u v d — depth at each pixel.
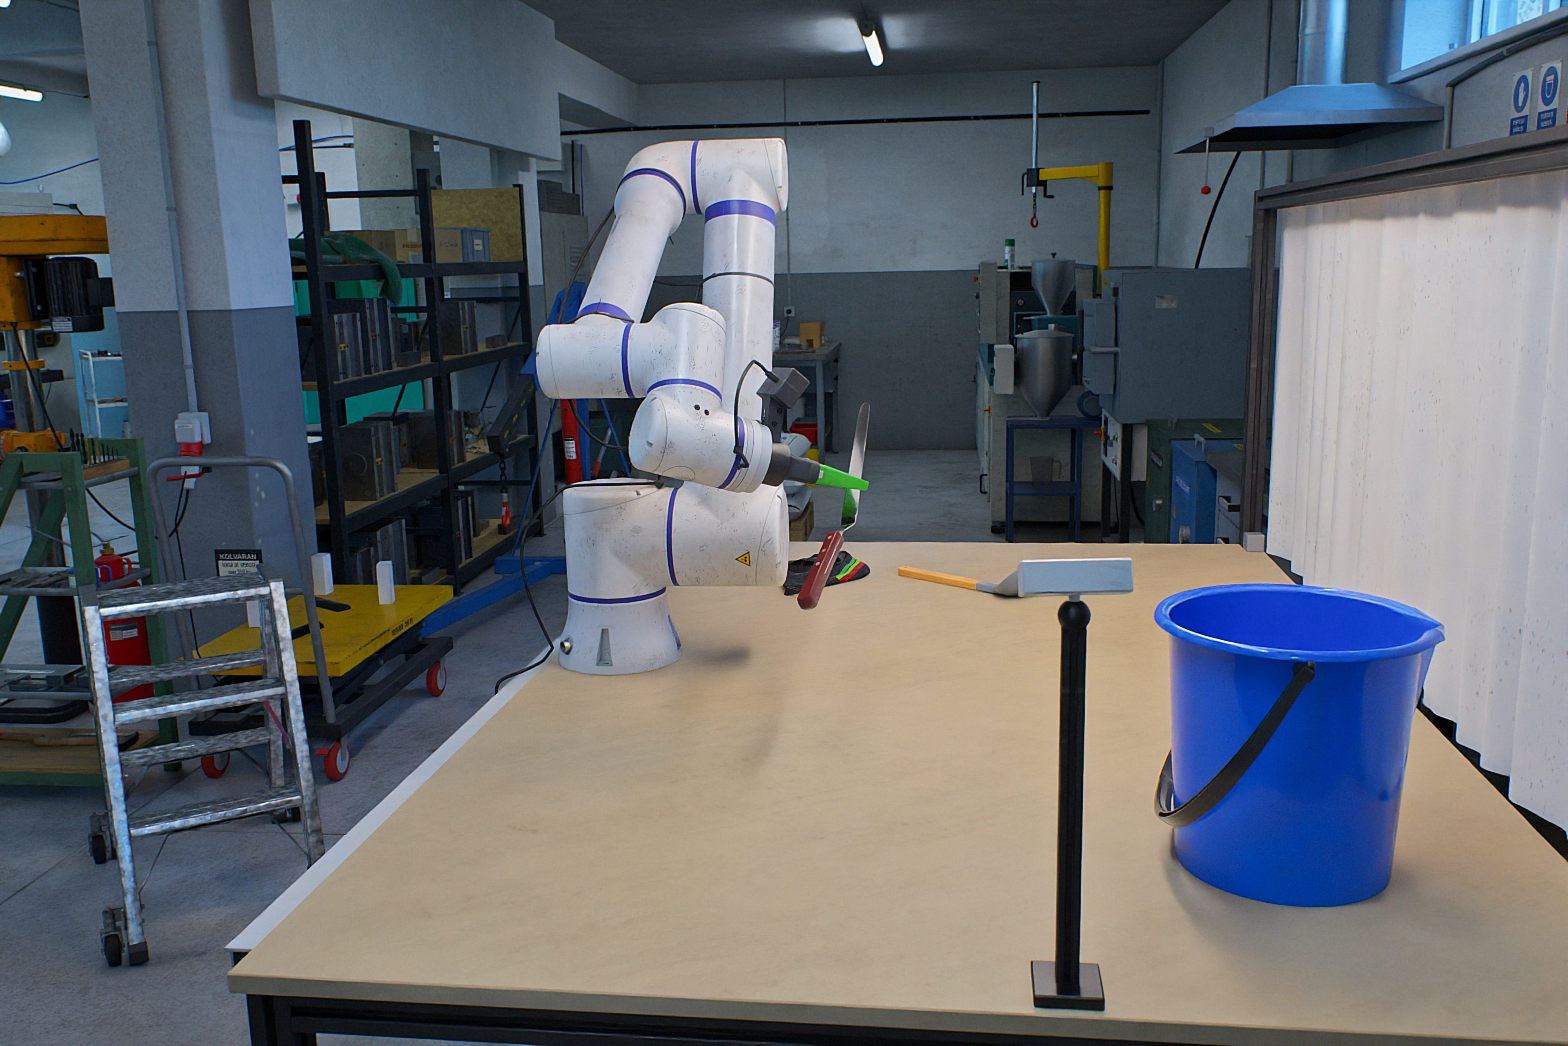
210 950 2.998
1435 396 1.891
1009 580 2.472
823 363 8.991
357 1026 1.240
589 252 9.921
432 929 1.308
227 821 3.051
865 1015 1.161
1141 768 1.673
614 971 1.223
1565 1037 1.091
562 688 2.035
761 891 1.371
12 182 9.866
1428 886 1.351
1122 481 5.631
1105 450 6.050
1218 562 2.752
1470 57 3.900
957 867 1.415
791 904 1.342
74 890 3.304
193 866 3.421
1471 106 3.886
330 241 5.265
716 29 7.686
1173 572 2.676
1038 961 1.201
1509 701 1.611
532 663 2.175
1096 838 1.477
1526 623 1.518
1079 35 8.196
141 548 3.933
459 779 1.686
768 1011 1.172
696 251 10.236
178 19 4.156
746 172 2.181
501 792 1.642
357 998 1.223
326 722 3.902
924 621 2.360
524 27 6.789
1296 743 1.274
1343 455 2.275
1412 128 4.375
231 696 3.088
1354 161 4.994
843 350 10.263
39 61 9.541
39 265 4.385
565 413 5.803
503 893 1.379
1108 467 5.985
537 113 7.005
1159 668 2.068
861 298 10.170
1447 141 4.043
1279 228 6.111
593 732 1.843
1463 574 1.774
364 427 5.305
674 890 1.377
